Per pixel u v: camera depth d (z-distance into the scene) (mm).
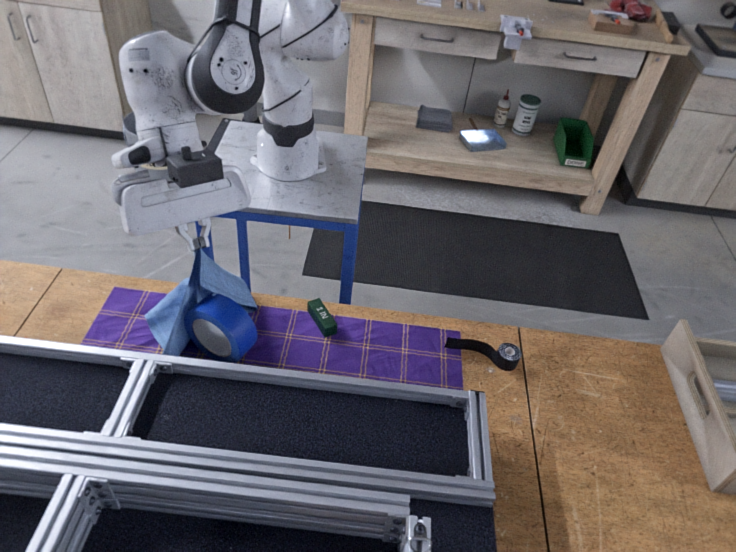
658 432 993
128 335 1038
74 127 3111
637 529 864
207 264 964
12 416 824
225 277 1017
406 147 2965
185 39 3189
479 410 883
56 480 707
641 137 3043
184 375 901
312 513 715
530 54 2505
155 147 851
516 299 2514
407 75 3215
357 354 1054
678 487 921
